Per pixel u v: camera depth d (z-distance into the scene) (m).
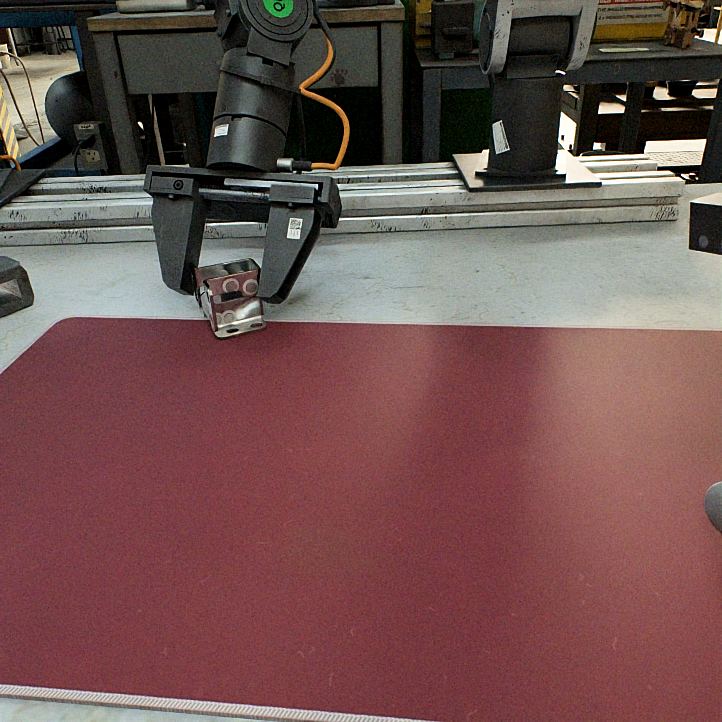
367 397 0.431
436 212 0.693
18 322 0.546
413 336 0.498
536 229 0.688
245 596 0.299
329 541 0.325
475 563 0.310
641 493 0.346
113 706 0.259
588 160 0.755
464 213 0.688
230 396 0.437
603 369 0.450
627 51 1.360
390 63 1.294
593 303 0.540
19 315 0.557
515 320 0.520
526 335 0.493
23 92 6.417
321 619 0.287
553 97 0.657
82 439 0.403
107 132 1.719
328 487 0.359
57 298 0.584
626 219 0.693
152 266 0.639
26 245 0.697
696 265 0.597
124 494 0.359
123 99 1.331
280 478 0.366
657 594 0.292
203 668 0.269
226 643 0.279
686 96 2.121
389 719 0.249
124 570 0.314
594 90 1.983
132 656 0.275
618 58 1.286
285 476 0.367
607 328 0.498
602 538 0.321
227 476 0.369
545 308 0.536
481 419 0.406
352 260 0.635
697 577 0.299
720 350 0.465
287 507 0.346
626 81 1.313
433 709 0.251
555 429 0.395
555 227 0.691
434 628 0.281
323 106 1.960
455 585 0.300
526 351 0.473
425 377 0.449
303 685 0.261
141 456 0.387
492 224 0.693
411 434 0.396
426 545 0.321
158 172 0.535
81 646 0.280
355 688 0.259
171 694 0.260
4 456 0.391
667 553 0.312
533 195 0.679
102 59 1.296
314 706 0.254
